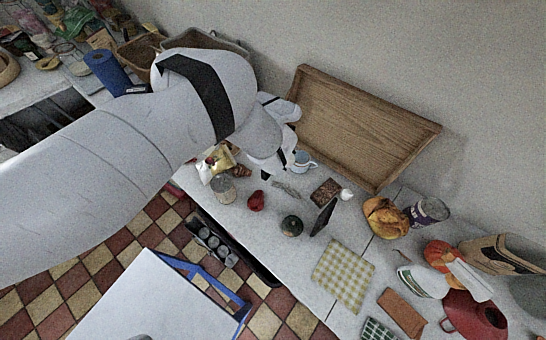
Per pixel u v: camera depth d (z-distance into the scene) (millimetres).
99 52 933
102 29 1057
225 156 785
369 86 619
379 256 667
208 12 861
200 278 1335
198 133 167
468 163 587
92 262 1403
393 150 668
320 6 562
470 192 641
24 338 1223
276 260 668
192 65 164
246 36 809
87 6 1351
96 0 1249
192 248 1429
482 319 546
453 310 584
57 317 1263
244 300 1270
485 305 571
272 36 728
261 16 704
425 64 497
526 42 390
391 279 635
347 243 688
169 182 1556
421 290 566
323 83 702
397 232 644
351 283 627
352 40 565
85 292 1319
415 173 720
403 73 538
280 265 660
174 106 148
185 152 164
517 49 401
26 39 1231
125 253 1424
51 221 106
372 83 607
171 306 649
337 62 634
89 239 122
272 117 329
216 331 615
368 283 628
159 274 694
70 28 1150
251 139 279
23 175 105
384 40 518
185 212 1559
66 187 109
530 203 562
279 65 797
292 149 449
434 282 521
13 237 100
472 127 524
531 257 572
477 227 708
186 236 1470
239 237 707
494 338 549
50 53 1255
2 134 1269
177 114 150
